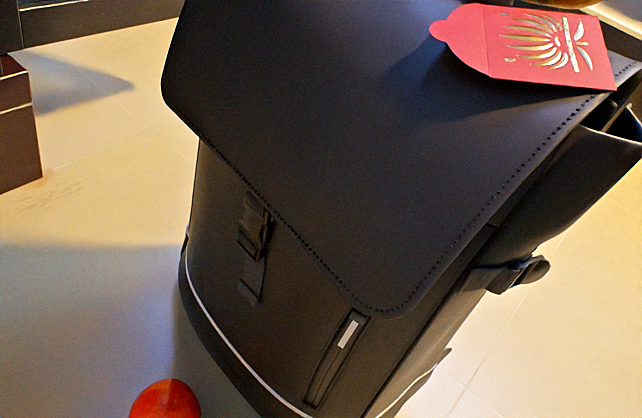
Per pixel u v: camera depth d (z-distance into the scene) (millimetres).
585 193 302
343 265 327
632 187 1100
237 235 414
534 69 285
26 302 594
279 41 345
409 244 296
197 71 392
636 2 1238
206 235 487
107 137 815
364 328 388
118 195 738
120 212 718
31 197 698
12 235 650
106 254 665
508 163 278
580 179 297
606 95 280
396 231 300
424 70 305
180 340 607
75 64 925
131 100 893
